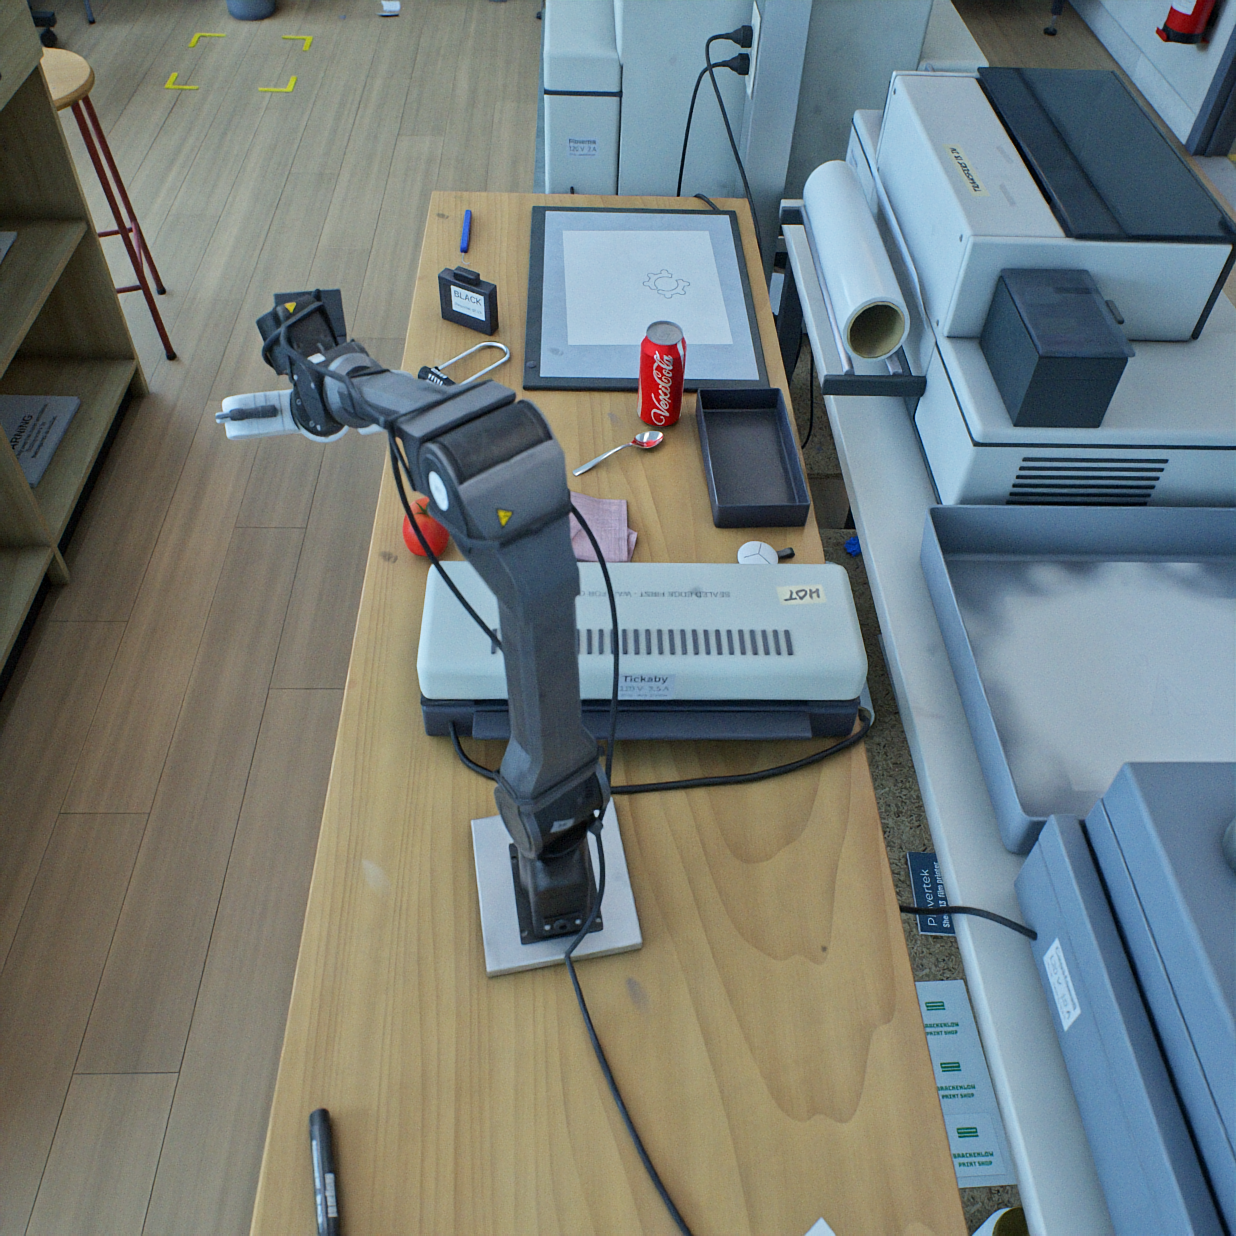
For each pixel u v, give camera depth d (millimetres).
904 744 1939
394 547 1238
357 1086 848
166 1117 1672
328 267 3268
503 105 4041
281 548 2485
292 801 2048
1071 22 4809
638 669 1000
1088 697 1127
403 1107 839
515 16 4608
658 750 1068
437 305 1562
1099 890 848
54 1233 1563
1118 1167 781
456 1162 815
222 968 1830
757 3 1671
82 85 2500
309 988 898
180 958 1839
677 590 1059
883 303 1307
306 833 2005
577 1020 889
